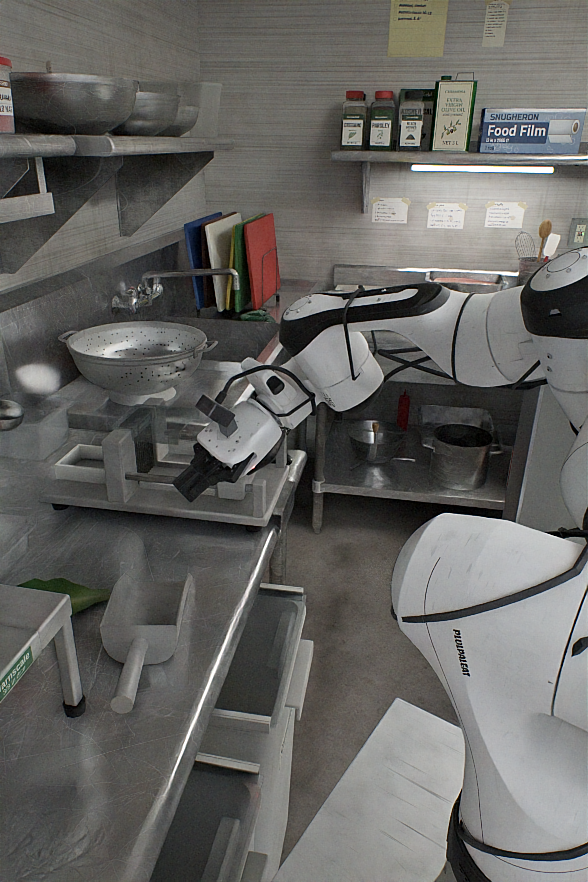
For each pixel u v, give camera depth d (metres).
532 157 2.424
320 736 1.837
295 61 2.698
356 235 2.933
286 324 0.905
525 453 1.705
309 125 2.785
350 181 2.846
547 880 0.450
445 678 0.448
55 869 0.615
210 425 1.024
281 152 2.848
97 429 1.551
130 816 0.662
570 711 0.393
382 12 2.577
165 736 0.749
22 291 1.597
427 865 0.628
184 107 1.819
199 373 1.905
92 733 0.751
